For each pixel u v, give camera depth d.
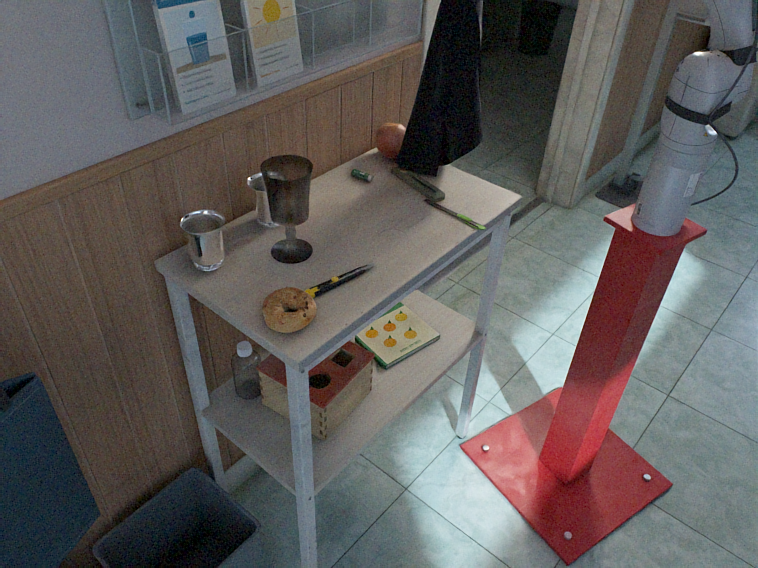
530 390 1.965
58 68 0.853
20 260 0.922
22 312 0.964
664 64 2.910
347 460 1.254
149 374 1.229
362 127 1.400
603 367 1.424
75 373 1.090
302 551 1.325
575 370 1.505
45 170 0.901
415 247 1.161
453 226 1.218
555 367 2.044
